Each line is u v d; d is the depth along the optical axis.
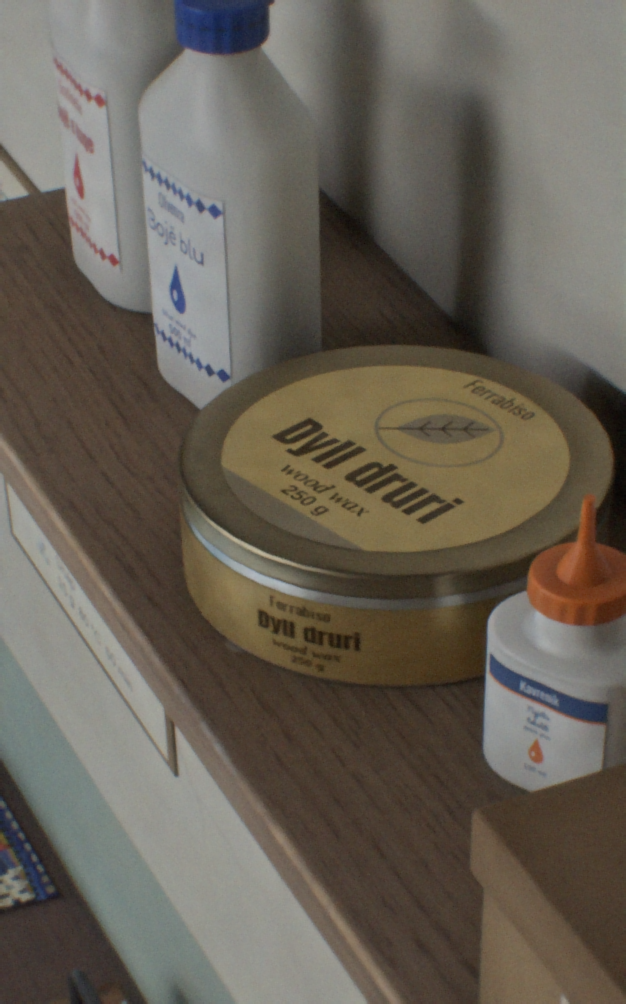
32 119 1.614
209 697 0.931
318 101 1.182
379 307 1.132
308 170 0.984
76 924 2.235
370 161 1.151
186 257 1.017
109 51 1.040
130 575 0.987
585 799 0.749
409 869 0.861
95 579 0.989
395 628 0.911
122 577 0.986
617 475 1.028
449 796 0.889
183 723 0.939
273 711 0.925
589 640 0.838
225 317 1.022
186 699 0.931
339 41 1.138
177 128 0.979
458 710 0.924
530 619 0.854
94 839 2.143
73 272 1.159
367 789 0.892
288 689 0.934
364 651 0.920
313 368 0.996
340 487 0.936
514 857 0.731
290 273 1.008
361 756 0.905
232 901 1.799
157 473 1.038
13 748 2.332
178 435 1.059
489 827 0.741
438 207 1.101
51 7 1.067
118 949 2.200
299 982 1.710
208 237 0.998
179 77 0.977
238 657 0.948
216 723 0.920
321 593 0.907
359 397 0.981
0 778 2.381
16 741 2.309
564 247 1.004
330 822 0.880
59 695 2.083
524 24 0.973
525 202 1.022
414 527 0.917
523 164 1.013
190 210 0.997
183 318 1.044
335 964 1.619
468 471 0.943
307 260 1.012
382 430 0.964
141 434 1.060
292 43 1.187
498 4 0.987
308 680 0.938
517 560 0.903
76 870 2.253
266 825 0.883
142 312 1.132
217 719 0.922
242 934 1.804
